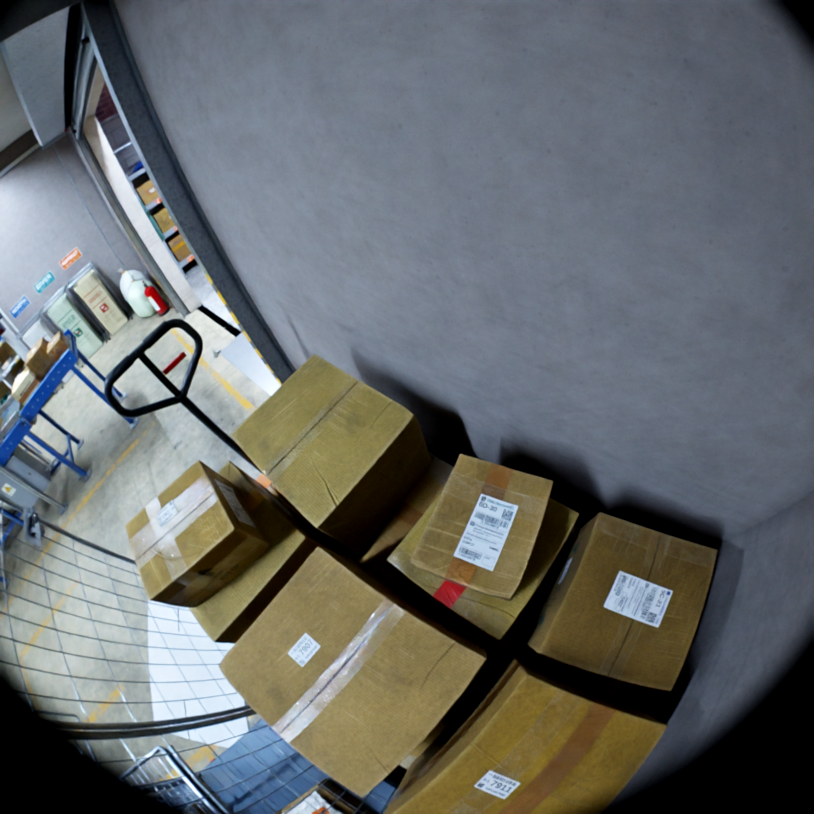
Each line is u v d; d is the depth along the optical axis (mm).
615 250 347
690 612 333
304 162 582
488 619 495
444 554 513
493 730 270
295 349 1466
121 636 1075
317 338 1186
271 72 454
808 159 121
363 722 335
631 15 161
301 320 1165
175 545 524
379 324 836
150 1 421
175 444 2066
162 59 573
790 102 105
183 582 485
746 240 221
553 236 393
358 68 373
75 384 2972
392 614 481
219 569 547
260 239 930
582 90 247
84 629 1059
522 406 691
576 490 787
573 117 274
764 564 299
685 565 399
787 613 164
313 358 949
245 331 1462
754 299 245
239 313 1407
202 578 519
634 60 192
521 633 582
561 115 281
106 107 2689
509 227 427
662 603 370
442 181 441
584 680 447
